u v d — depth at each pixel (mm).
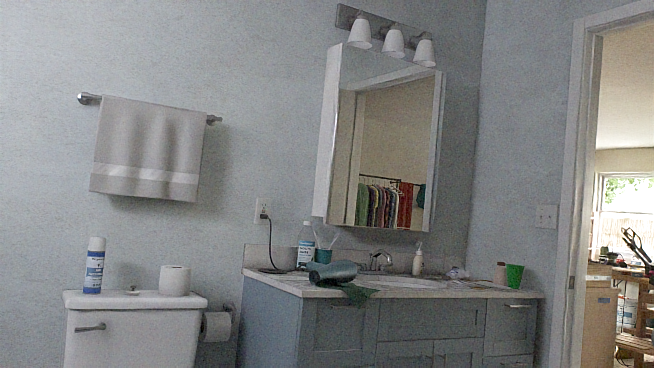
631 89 4689
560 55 2504
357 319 1908
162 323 1866
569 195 2367
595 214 7854
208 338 2044
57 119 1883
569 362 2341
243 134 2234
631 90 4720
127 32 2001
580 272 2360
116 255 1983
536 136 2569
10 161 1812
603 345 2656
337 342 1866
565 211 2375
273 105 2303
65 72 1896
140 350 1832
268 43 2290
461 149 2857
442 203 2790
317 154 2409
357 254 2497
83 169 1926
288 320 1856
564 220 2375
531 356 2364
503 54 2804
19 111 1825
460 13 2852
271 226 2193
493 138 2799
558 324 2344
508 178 2686
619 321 6975
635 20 2241
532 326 2367
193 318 1921
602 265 2714
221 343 2188
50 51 1872
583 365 2576
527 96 2641
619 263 4760
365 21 2399
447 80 2806
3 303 1803
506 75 2771
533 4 2672
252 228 2255
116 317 1789
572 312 2350
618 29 2326
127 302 1799
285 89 2332
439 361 2092
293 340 1810
